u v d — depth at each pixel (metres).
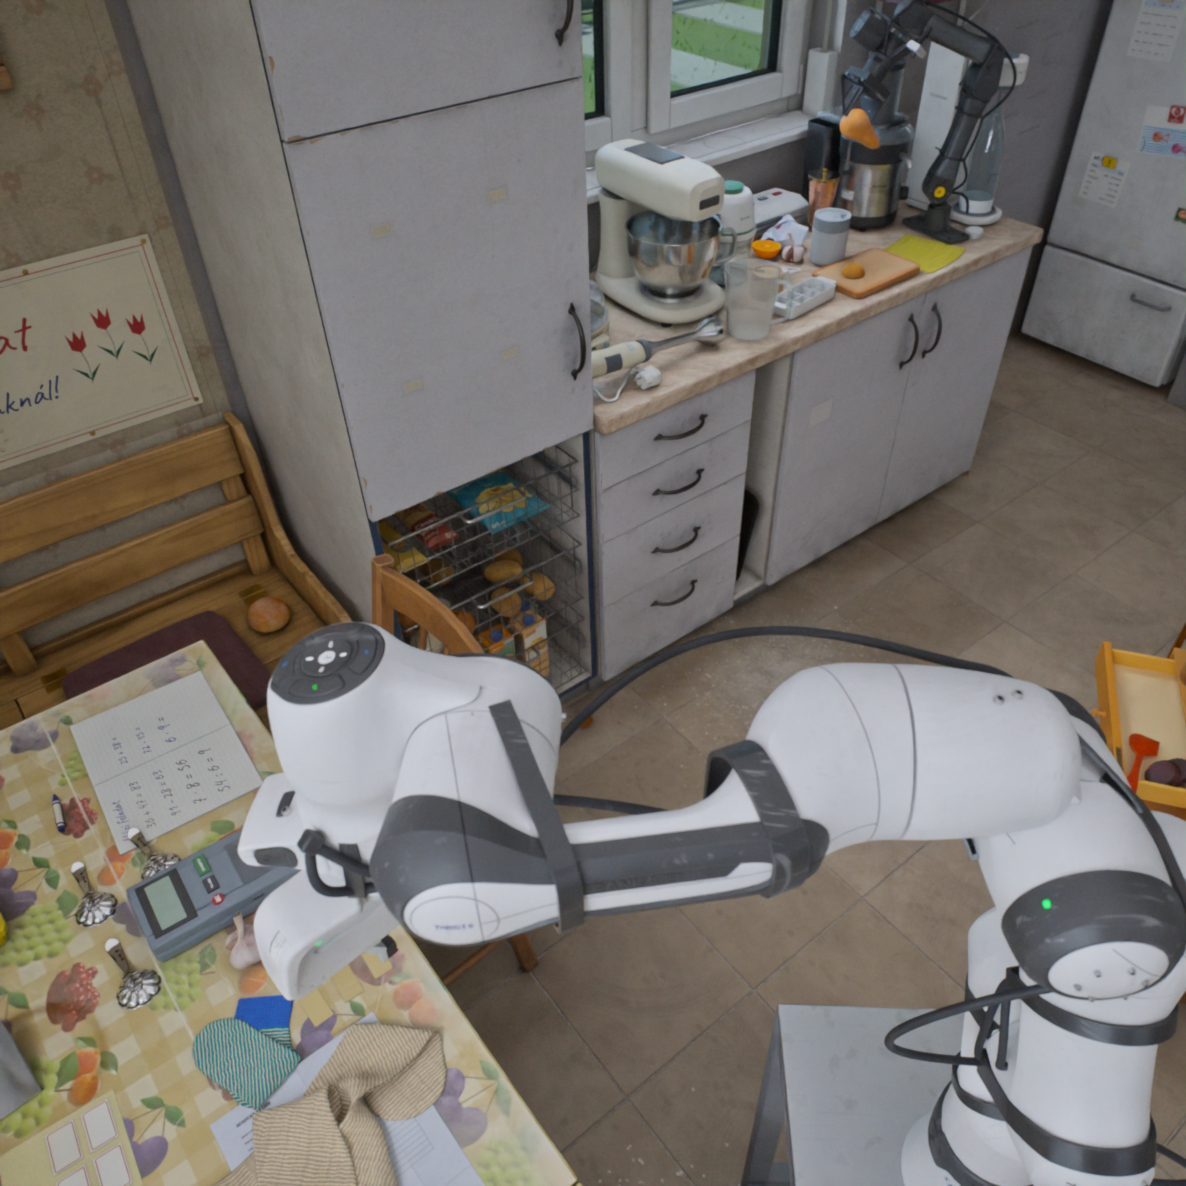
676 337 2.160
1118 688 2.022
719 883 0.562
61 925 1.336
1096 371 3.894
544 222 1.698
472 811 0.540
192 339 2.007
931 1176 1.048
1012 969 0.832
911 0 2.334
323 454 1.855
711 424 2.258
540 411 1.916
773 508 2.648
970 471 3.397
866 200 2.652
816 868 0.572
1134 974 0.582
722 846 0.545
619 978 2.046
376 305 1.579
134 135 1.756
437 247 1.594
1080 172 3.583
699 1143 1.810
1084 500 3.260
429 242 1.581
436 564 2.372
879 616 2.856
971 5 2.944
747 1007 1.997
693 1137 1.817
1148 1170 0.775
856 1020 1.235
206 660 1.711
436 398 1.745
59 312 1.826
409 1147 1.119
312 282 1.515
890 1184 1.096
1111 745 1.871
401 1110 1.143
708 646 2.772
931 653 0.708
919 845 2.275
